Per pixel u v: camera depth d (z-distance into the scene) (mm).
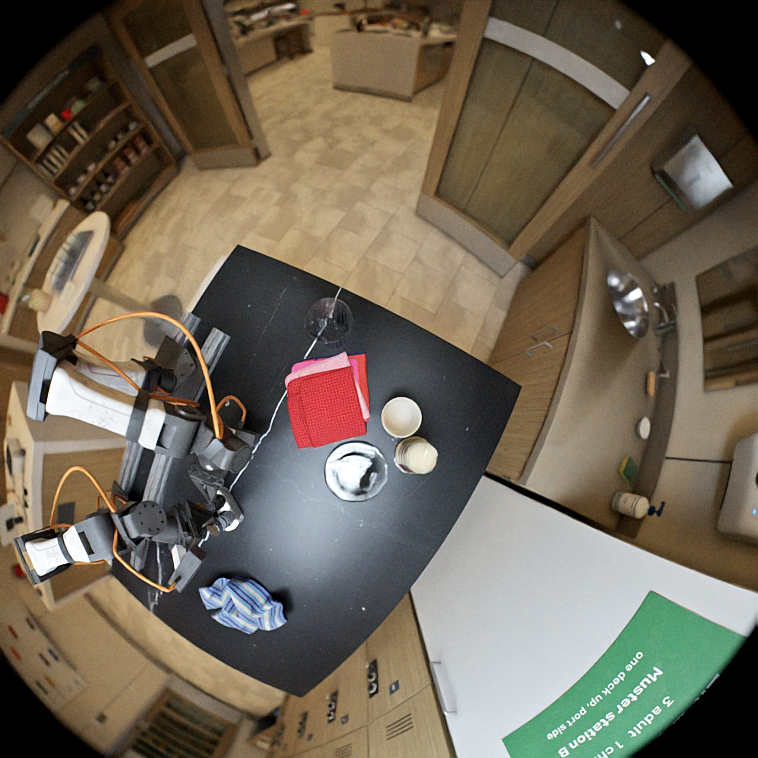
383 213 1650
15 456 440
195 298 645
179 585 285
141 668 814
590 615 225
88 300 1464
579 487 576
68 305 604
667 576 133
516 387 615
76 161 696
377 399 610
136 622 1166
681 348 523
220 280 648
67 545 164
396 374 617
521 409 829
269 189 1689
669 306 608
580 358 625
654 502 448
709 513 207
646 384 610
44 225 718
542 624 306
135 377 389
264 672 483
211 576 540
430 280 1581
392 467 590
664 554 301
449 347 626
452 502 579
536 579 420
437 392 613
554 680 165
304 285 645
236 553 554
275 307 637
